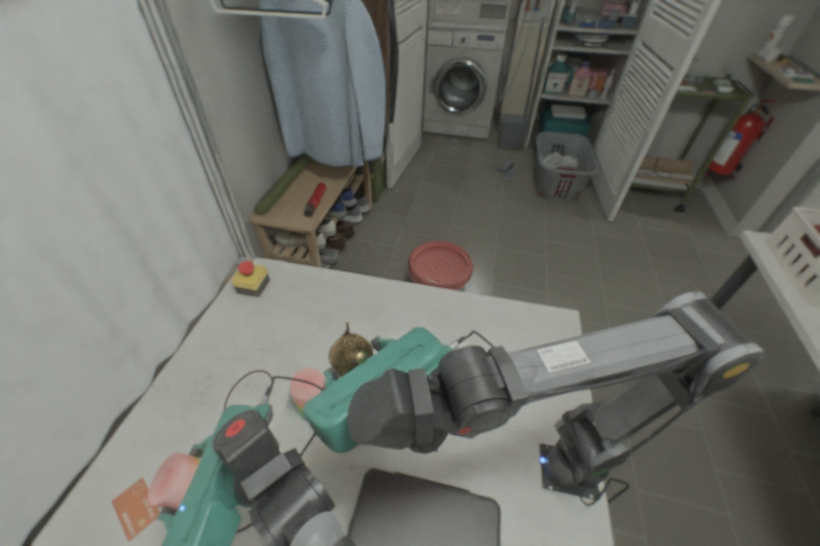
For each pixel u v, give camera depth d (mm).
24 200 550
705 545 1271
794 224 1062
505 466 704
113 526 638
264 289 1020
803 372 1731
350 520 644
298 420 767
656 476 1422
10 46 504
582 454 572
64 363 646
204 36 1343
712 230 2467
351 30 1334
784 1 2051
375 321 945
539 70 3231
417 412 344
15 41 509
